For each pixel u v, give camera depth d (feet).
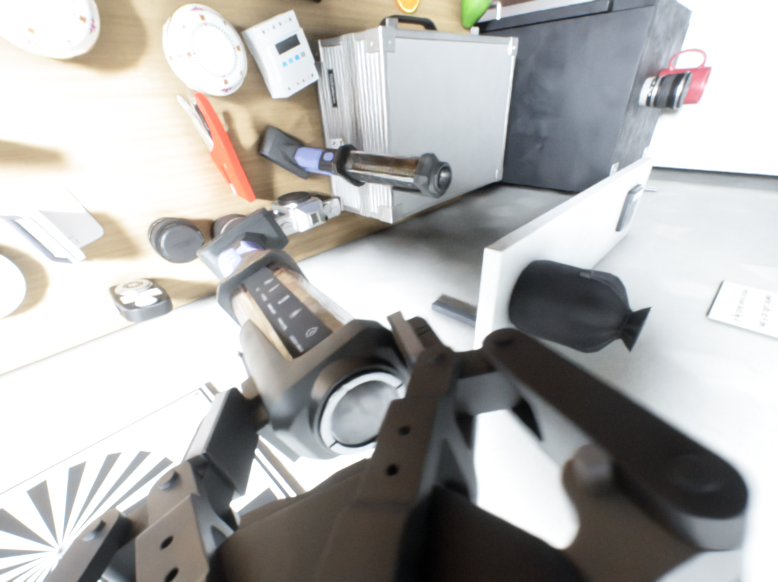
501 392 0.304
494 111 2.428
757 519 0.877
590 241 1.811
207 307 1.912
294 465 1.063
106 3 1.317
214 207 1.850
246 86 1.759
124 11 1.358
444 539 0.179
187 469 0.313
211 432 0.358
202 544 0.212
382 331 0.425
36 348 1.522
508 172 3.316
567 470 0.207
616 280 1.117
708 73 2.773
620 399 0.207
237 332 1.691
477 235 2.677
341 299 1.923
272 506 0.246
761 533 0.850
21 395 1.380
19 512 0.954
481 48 2.099
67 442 1.174
